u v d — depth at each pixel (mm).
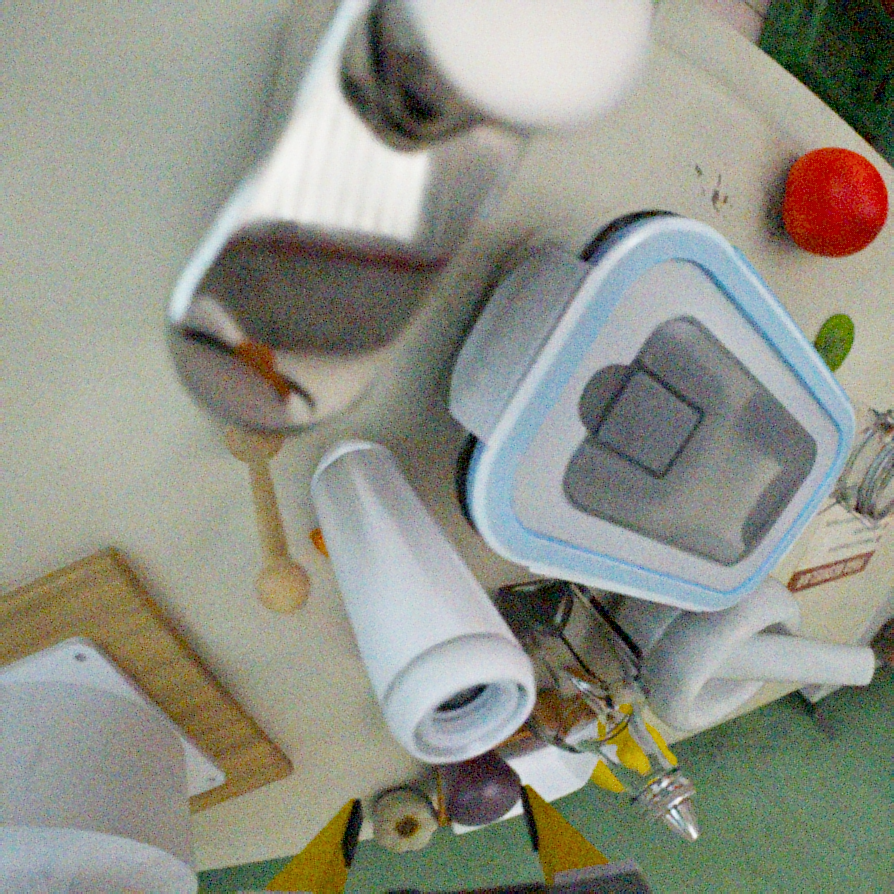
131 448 175
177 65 121
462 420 155
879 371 373
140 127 126
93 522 181
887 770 806
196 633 228
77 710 182
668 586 228
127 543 192
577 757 384
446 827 582
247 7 120
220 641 236
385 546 145
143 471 182
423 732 118
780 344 181
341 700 293
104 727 186
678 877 579
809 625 580
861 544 531
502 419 146
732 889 572
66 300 141
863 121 1073
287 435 59
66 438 161
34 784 147
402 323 58
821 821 688
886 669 1099
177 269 154
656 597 229
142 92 121
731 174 226
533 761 388
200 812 292
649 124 196
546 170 191
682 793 213
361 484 171
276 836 340
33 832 136
